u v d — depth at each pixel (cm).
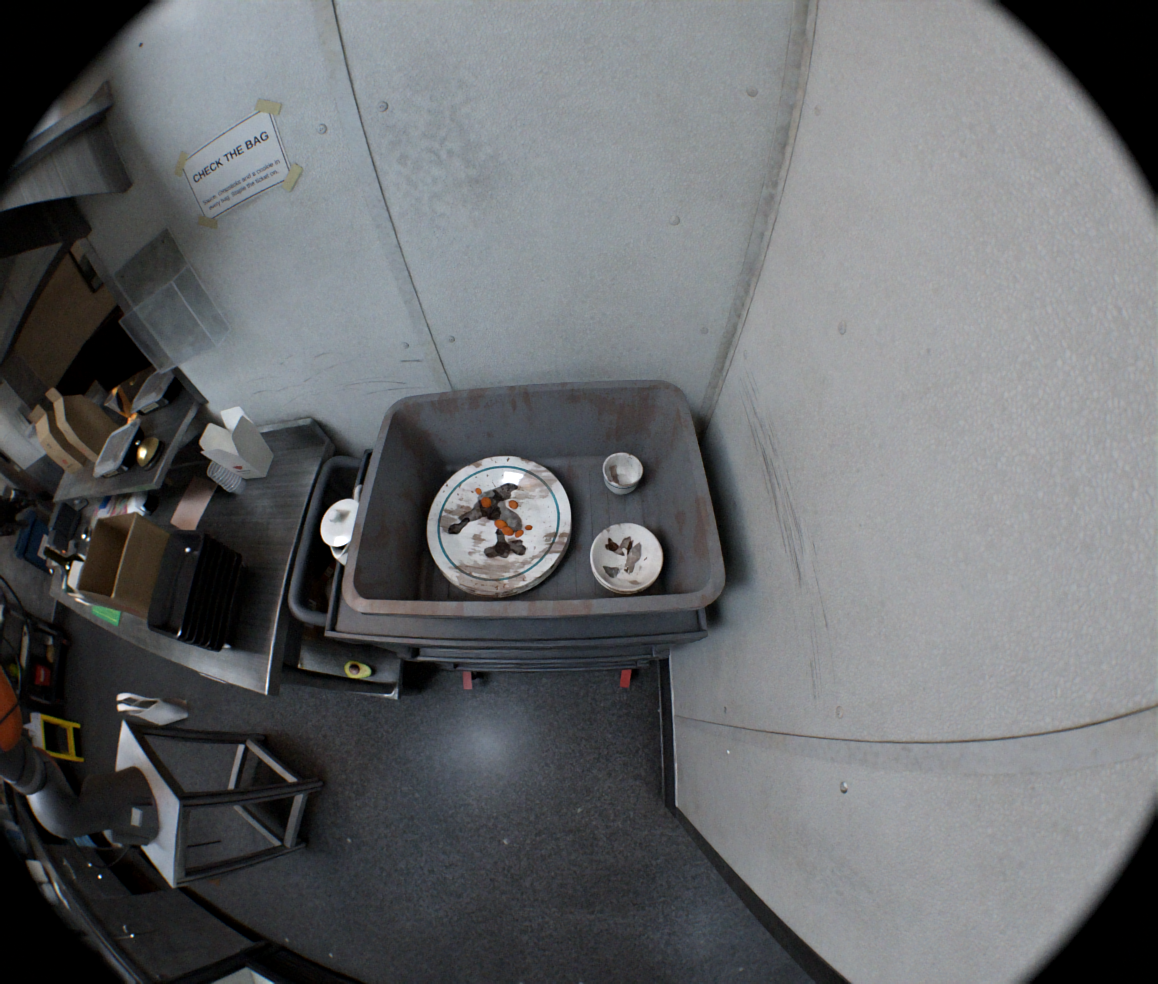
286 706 125.8
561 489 69.7
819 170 26.8
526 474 71.9
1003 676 13.2
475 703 130.2
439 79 24.4
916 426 23.5
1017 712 11.1
